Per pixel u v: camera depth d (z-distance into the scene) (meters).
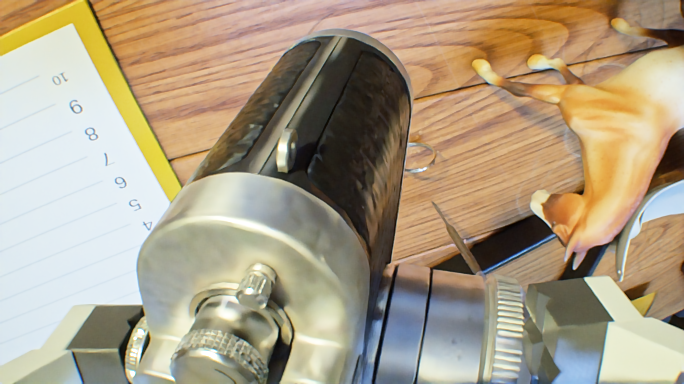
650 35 0.378
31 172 0.326
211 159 0.085
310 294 0.074
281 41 0.337
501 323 0.111
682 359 0.074
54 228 0.357
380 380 0.108
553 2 0.380
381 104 0.106
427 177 0.445
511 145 0.453
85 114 0.317
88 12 0.283
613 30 0.413
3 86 0.288
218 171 0.079
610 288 0.095
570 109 0.321
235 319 0.073
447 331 0.111
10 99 0.294
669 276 0.702
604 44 0.419
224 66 0.335
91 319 0.095
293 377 0.074
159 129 0.346
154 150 0.349
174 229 0.072
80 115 0.316
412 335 0.111
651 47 0.437
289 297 0.075
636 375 0.082
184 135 0.354
